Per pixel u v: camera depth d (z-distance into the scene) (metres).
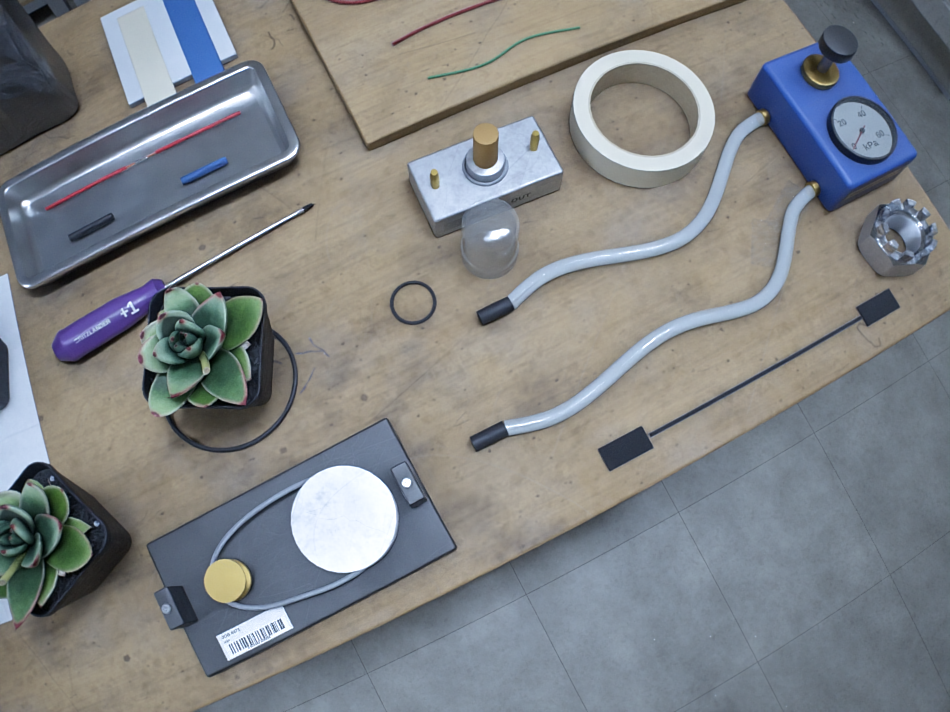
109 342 0.476
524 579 1.261
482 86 0.513
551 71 0.525
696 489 1.301
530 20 0.529
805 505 1.292
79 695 0.415
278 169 0.503
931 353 1.368
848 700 1.197
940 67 1.505
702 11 0.539
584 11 0.532
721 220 0.500
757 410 0.465
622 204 0.502
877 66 1.547
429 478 0.454
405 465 0.420
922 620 1.232
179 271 0.489
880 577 1.255
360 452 0.446
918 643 1.221
